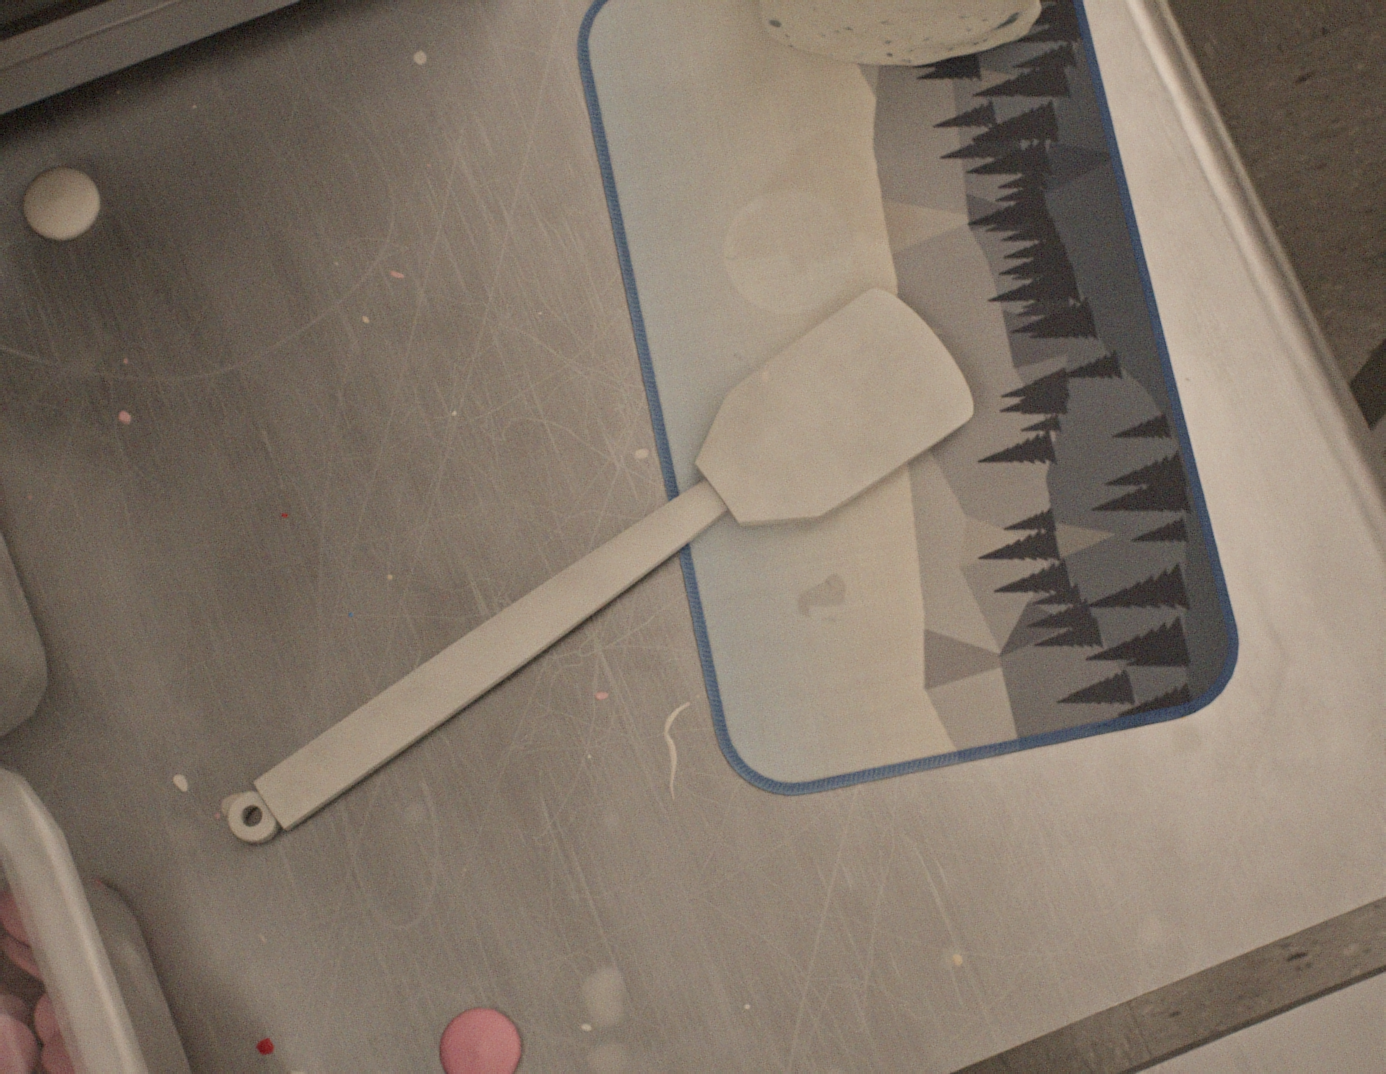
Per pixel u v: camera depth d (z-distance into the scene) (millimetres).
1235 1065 780
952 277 830
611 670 810
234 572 821
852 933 792
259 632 817
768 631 810
